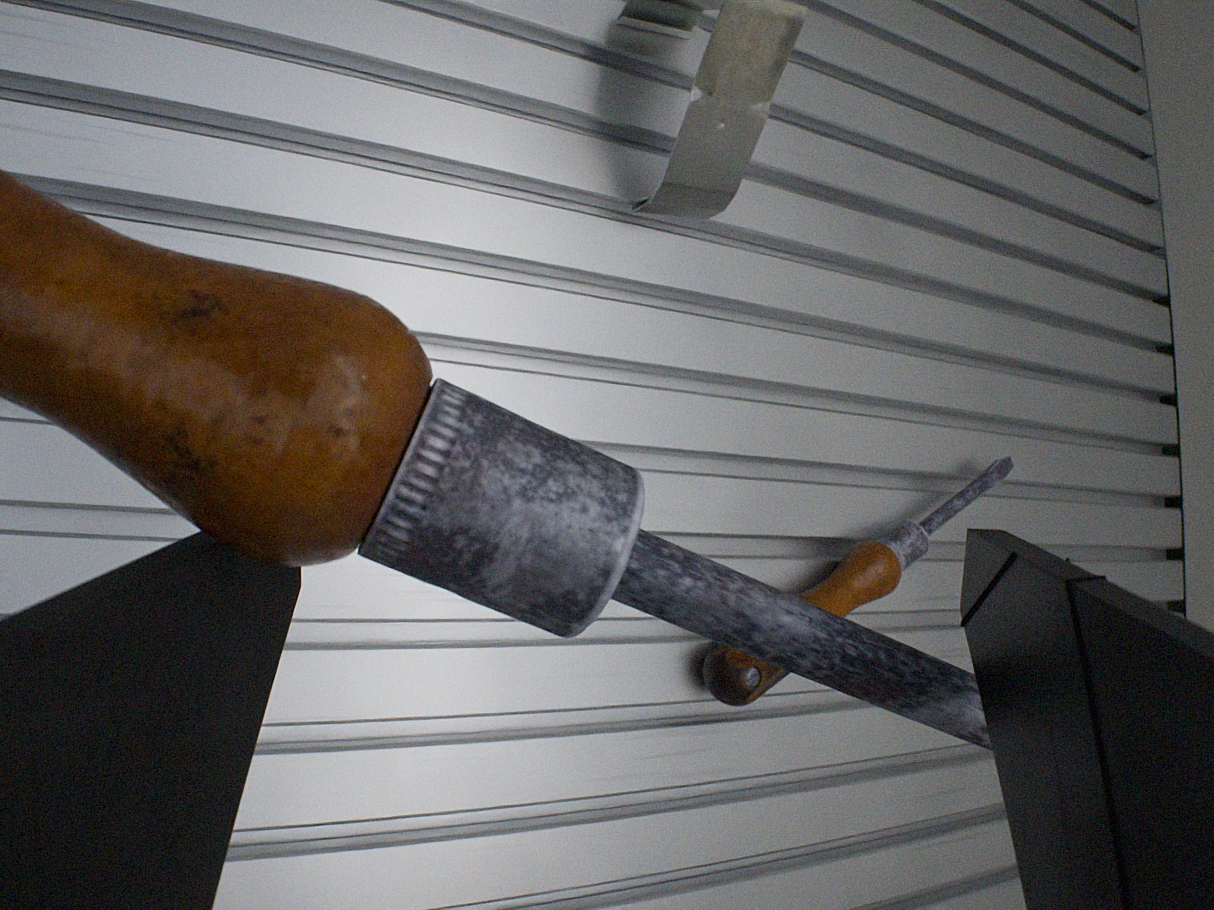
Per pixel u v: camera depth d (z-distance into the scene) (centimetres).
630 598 8.9
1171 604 136.4
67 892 5.5
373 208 32.2
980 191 49.1
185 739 7.4
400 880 30.1
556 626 8.4
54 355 6.9
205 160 29.4
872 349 43.6
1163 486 55.6
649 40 39.0
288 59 32.3
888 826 41.2
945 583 44.5
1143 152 59.3
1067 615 7.7
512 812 33.6
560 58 36.6
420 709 31.2
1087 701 7.2
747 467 40.6
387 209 32.4
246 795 28.1
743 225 40.4
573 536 8.0
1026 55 54.4
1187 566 55.9
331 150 32.8
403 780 30.6
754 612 9.1
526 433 8.3
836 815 39.7
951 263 47.2
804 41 43.6
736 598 9.1
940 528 44.7
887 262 44.8
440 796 31.2
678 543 38.5
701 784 36.6
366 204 32.0
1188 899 5.6
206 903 7.7
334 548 7.7
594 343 36.1
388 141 32.7
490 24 36.2
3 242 6.8
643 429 36.8
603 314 36.4
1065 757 7.5
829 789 39.7
